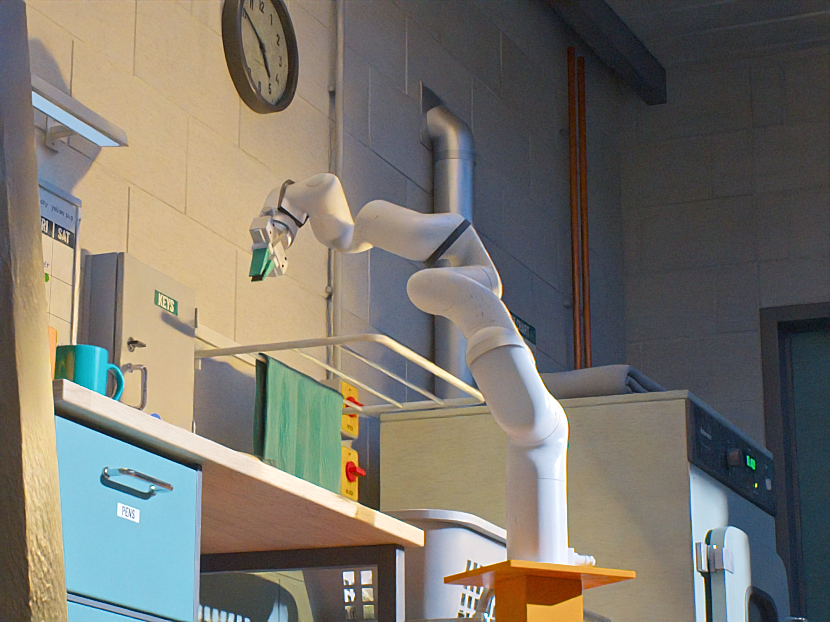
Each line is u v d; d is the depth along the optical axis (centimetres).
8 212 17.7
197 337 440.7
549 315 635.6
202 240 448.9
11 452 16.9
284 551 399.9
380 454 496.0
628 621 460.3
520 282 617.0
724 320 685.4
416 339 544.6
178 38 449.7
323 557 396.1
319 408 453.4
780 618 497.4
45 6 404.3
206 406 442.2
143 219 427.9
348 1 530.7
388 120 544.6
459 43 595.3
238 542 394.1
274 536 386.9
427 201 561.7
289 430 438.8
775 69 699.9
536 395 361.4
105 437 304.2
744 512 497.4
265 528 379.4
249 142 473.7
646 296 699.0
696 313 690.0
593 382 484.0
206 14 462.2
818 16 672.9
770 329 677.6
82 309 403.6
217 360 448.8
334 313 497.9
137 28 434.6
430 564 409.0
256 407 433.6
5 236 17.6
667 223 702.3
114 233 417.3
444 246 389.0
